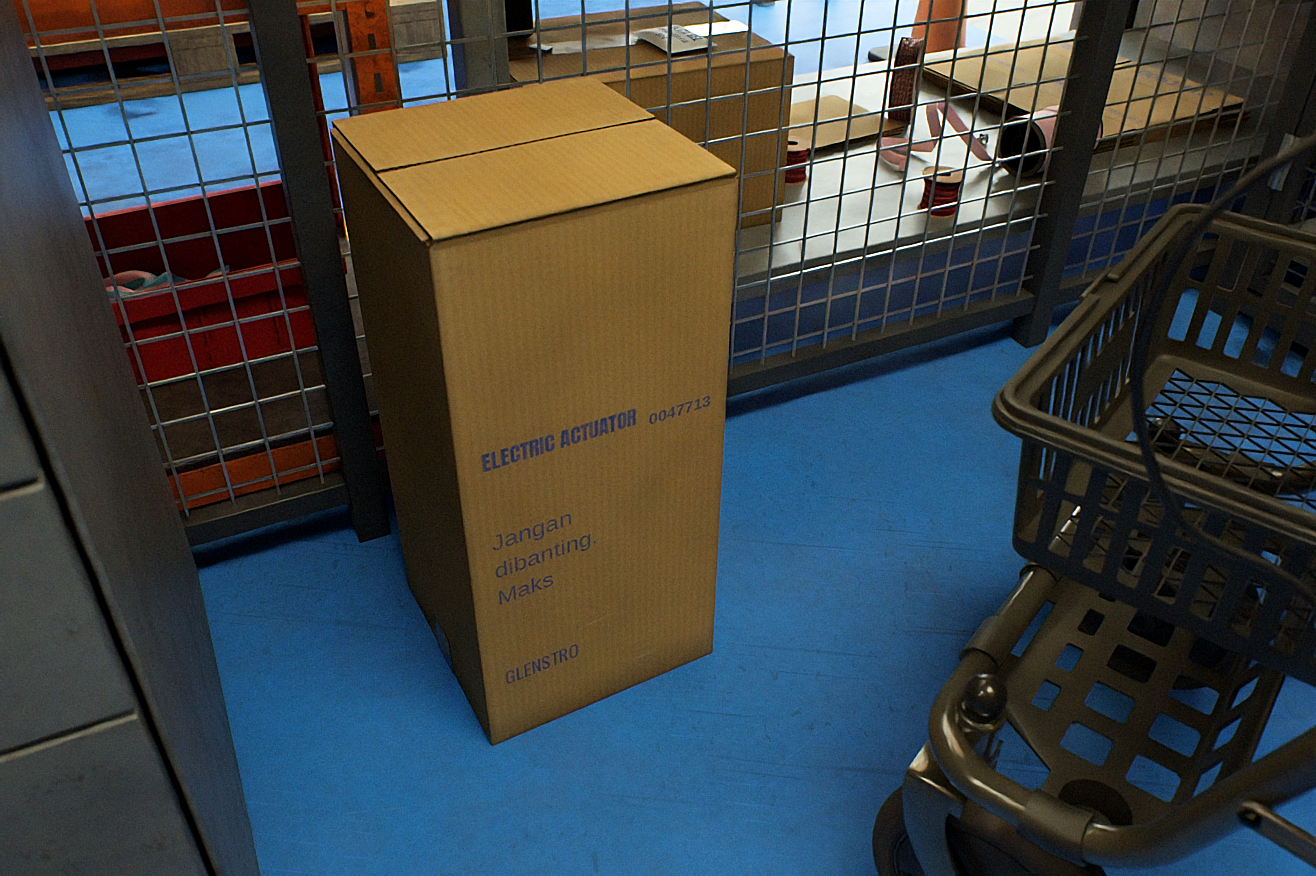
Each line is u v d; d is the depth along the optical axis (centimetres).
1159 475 50.3
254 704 112.3
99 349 76.7
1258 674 80.7
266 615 122.6
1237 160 179.6
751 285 140.5
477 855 98.5
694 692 113.8
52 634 48.0
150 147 235.2
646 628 110.3
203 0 98.4
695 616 113.2
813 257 150.3
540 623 102.1
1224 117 190.9
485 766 106.2
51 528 45.3
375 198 86.1
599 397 91.0
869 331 155.9
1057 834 70.4
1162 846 65.5
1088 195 168.0
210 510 123.3
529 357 85.4
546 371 86.9
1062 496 68.1
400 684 114.5
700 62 142.7
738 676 115.6
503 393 85.9
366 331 105.0
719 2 331.3
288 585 126.5
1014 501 139.3
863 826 101.0
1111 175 173.9
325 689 114.0
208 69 262.8
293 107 101.7
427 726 110.1
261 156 231.3
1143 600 68.5
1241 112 164.7
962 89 201.0
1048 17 319.4
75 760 52.2
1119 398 86.9
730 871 97.3
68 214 81.9
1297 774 57.4
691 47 145.5
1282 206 163.2
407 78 272.8
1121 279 79.7
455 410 84.6
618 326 88.1
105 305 93.4
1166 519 64.1
